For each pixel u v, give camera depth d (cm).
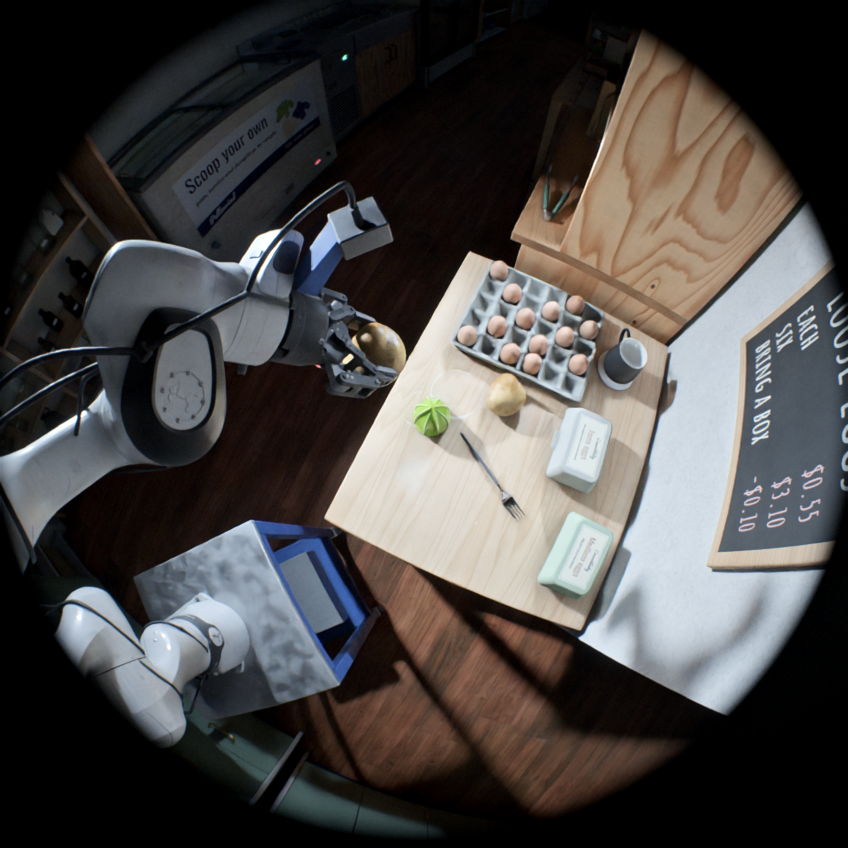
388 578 142.2
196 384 23.5
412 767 111.5
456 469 76.5
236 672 58.4
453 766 111.6
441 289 184.1
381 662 130.3
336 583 121.3
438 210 202.6
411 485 75.5
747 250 50.5
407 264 189.2
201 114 121.8
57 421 133.7
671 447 69.3
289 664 60.7
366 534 72.3
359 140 229.2
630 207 60.8
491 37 326.1
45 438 20.7
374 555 145.2
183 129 117.9
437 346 85.1
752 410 42.0
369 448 77.9
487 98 255.0
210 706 55.4
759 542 30.4
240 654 58.6
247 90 124.3
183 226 134.2
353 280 186.2
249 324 29.3
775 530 28.4
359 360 41.5
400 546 71.6
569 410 75.7
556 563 63.6
